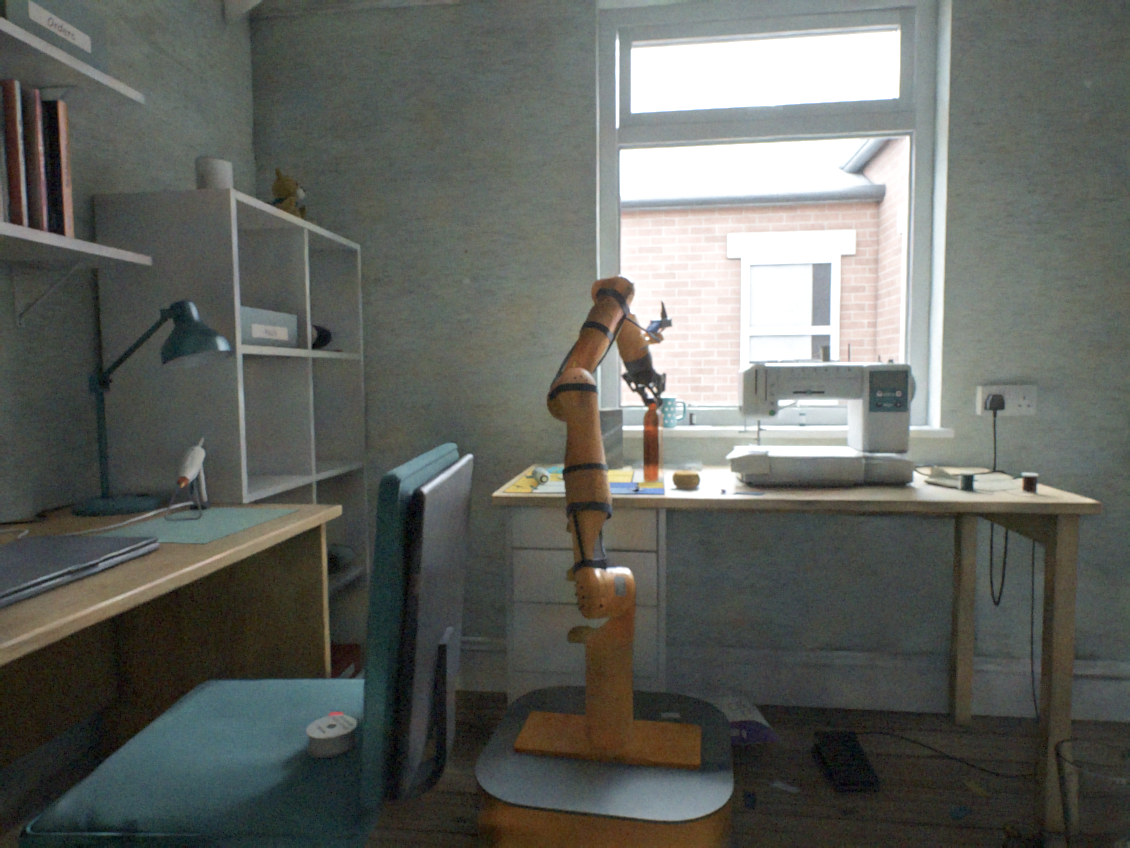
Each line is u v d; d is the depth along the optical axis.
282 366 1.926
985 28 1.997
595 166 2.158
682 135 2.216
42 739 1.396
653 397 1.802
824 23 2.149
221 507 1.515
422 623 0.918
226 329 1.582
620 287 1.633
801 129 2.171
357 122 2.240
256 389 1.941
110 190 1.684
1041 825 1.586
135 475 1.634
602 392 2.304
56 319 1.532
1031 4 1.979
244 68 2.232
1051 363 2.037
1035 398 2.016
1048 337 2.033
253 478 1.892
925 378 2.177
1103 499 2.046
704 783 1.246
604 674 1.339
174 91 1.907
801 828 1.593
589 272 2.183
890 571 2.134
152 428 1.621
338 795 0.946
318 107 2.252
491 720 2.104
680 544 2.207
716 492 1.650
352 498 2.284
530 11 2.149
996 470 1.902
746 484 1.766
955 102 2.020
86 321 1.613
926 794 1.716
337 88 2.240
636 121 2.238
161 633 1.572
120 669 1.591
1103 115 1.976
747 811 1.656
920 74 2.119
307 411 1.927
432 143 2.215
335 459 2.282
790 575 2.171
